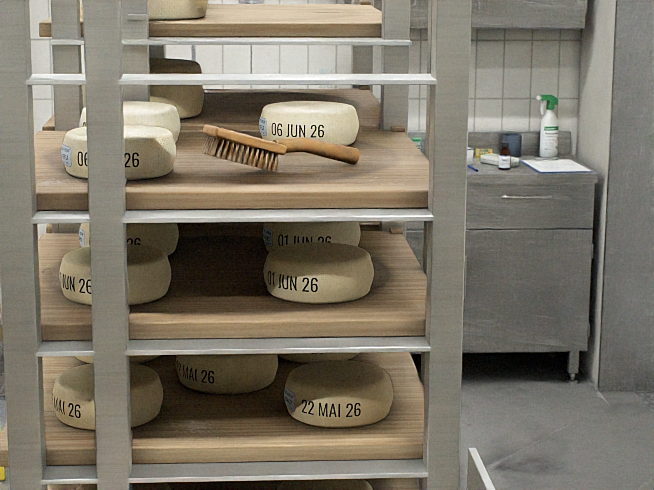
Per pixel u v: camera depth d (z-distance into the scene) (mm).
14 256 2134
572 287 6021
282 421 2390
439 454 2243
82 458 2264
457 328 2203
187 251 2701
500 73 6316
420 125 6341
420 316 2267
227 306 2318
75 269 2311
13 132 2095
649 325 6004
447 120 2134
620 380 6046
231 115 3043
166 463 2276
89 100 2093
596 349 6079
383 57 2832
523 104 6352
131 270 2301
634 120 5818
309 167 2408
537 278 6003
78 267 2307
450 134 2139
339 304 2335
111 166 2115
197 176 2316
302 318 2251
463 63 2118
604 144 5922
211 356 2513
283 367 2679
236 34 2857
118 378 2183
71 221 2128
